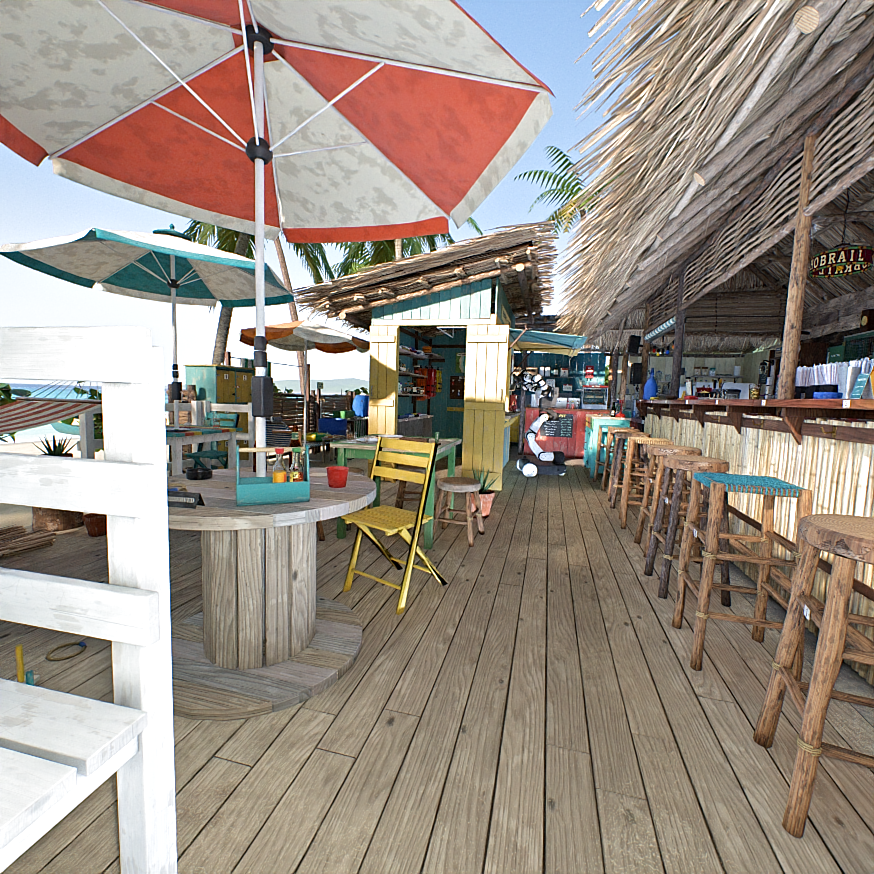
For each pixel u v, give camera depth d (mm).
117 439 662
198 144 2029
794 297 2704
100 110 1781
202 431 3819
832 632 1092
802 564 1307
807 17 1111
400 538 3369
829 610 1102
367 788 1223
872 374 2063
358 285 4892
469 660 1834
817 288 5833
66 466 658
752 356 8982
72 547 2964
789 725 1518
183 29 1533
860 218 4137
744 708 1596
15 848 537
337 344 6640
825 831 1141
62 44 1441
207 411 4931
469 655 1870
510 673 1762
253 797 1184
